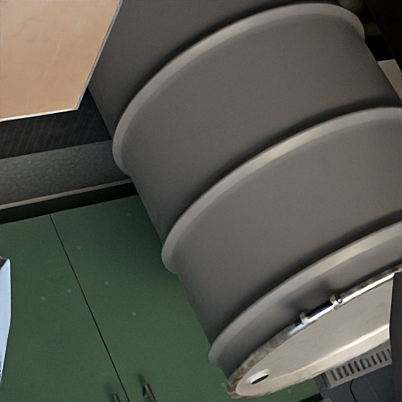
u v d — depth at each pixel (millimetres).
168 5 1816
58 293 2420
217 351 1751
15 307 2350
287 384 2033
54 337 2346
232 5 1788
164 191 1805
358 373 2764
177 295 2562
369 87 1775
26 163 2435
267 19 1770
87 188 2721
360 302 1733
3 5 692
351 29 1898
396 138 1720
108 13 760
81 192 2706
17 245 2451
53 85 816
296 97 1702
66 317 2391
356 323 1900
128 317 2463
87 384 2311
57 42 763
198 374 2450
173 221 1788
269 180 1652
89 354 2358
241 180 1670
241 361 1681
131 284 2523
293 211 1622
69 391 2282
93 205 2618
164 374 2411
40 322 2354
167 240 1807
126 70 1861
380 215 1605
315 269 1571
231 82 1728
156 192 1834
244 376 1847
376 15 2318
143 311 2491
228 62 1742
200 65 1758
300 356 1936
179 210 1768
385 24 2293
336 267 1570
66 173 2586
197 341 2505
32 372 2272
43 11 719
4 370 2246
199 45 1754
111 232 2592
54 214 2550
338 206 1610
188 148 1746
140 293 2518
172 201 1787
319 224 1603
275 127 1680
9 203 2587
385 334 2103
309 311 1572
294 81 1717
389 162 1671
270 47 1748
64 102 848
